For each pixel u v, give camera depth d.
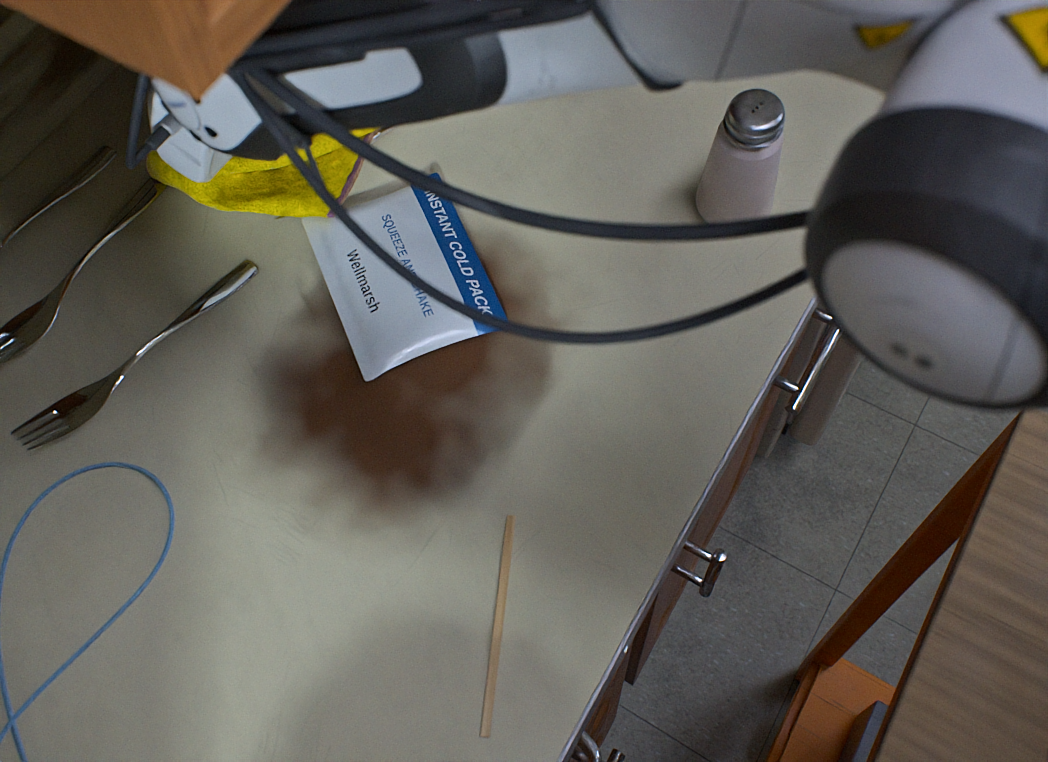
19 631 0.698
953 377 0.326
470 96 0.440
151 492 0.738
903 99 0.331
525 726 0.661
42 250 0.831
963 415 1.737
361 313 0.780
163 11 0.340
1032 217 0.289
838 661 1.421
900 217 0.305
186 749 0.662
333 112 0.497
